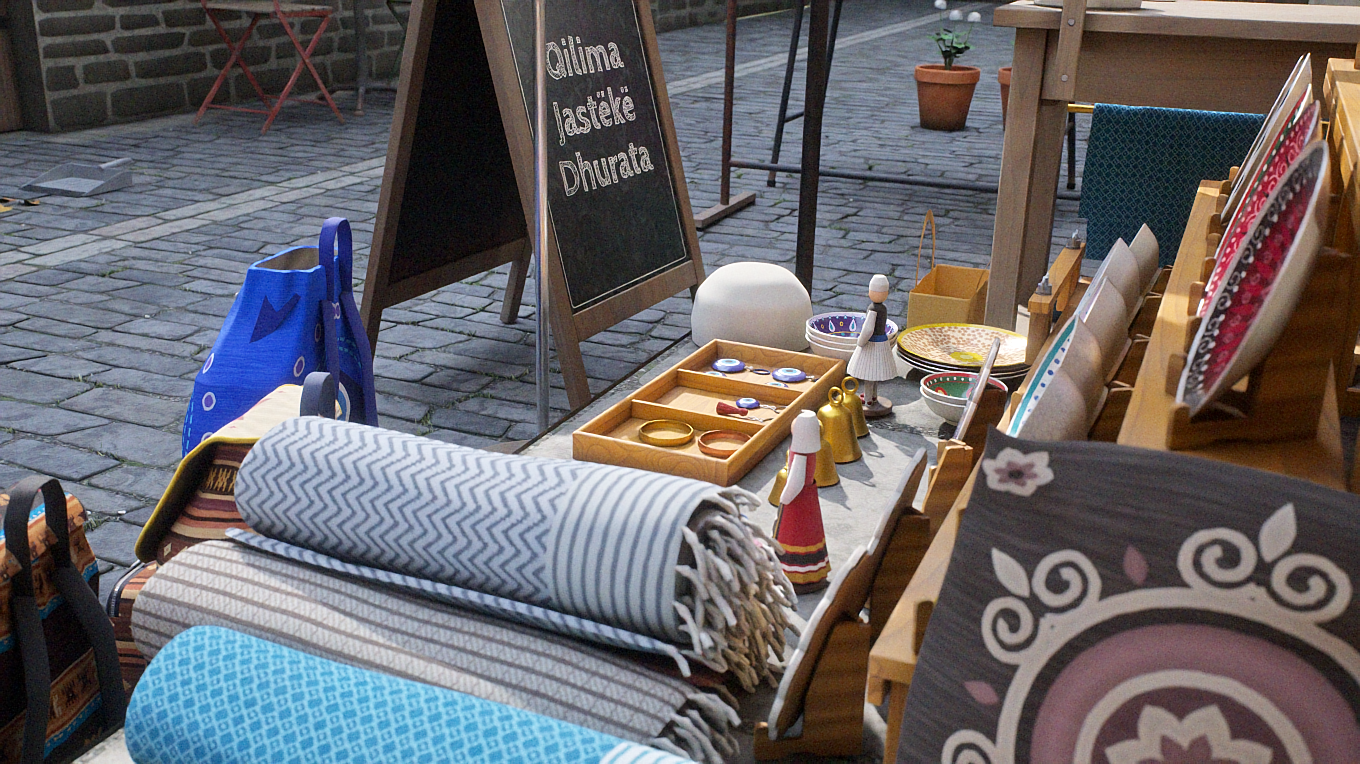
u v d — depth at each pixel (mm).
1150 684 733
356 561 1115
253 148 4971
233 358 1650
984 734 798
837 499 1506
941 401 1694
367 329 2497
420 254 2561
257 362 1643
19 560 1103
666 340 2921
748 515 1459
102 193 4169
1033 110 2019
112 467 2197
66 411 2418
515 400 2537
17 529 1092
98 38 5256
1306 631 701
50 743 1172
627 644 978
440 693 918
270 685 935
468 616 1039
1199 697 718
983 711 800
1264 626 709
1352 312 1309
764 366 1910
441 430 2375
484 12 2184
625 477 1013
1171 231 2399
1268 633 709
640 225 2565
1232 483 741
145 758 940
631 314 2499
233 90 5981
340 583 1083
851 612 1026
